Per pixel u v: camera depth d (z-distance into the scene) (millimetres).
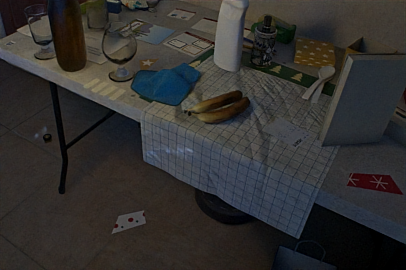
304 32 1382
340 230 1619
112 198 1700
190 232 1582
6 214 1601
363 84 796
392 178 836
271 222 932
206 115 937
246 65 1185
